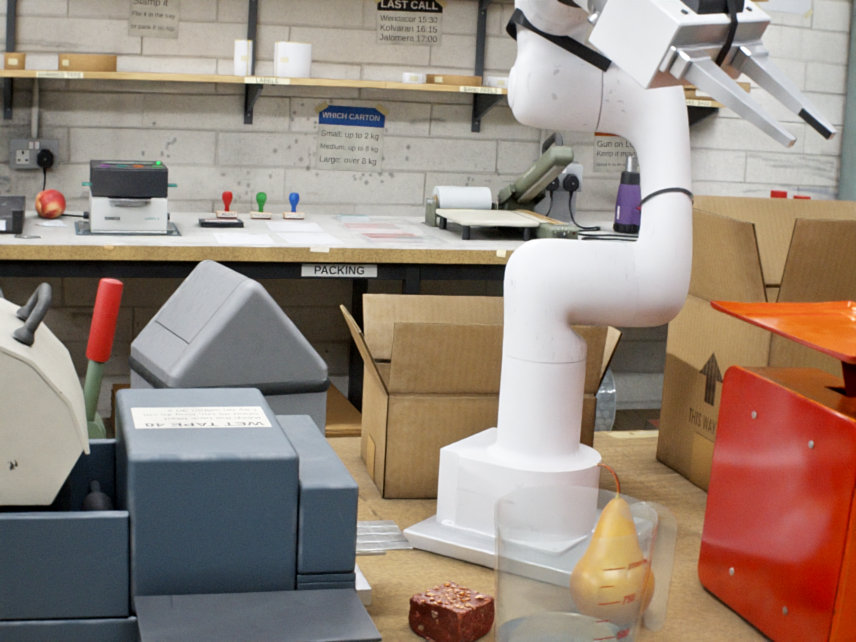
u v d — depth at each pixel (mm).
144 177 3538
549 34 1305
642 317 1267
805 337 1095
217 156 4150
